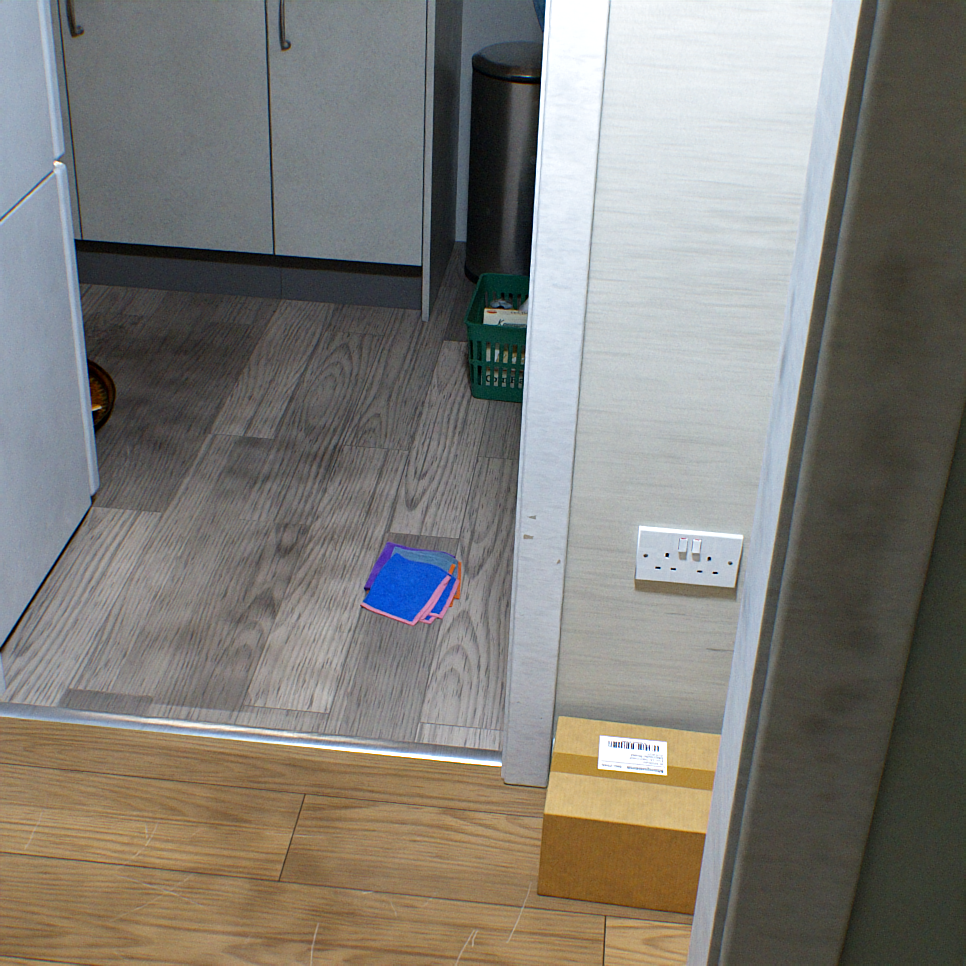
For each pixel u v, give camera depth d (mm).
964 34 632
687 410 2082
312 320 3924
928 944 910
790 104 1859
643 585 2233
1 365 2531
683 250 1967
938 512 748
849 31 671
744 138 1886
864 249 682
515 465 3319
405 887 2235
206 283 4029
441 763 2473
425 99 3668
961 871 878
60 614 2781
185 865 2255
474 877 2257
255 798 2384
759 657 817
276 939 2139
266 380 3621
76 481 2948
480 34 4133
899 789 853
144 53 3665
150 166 3808
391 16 3561
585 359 2059
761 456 2106
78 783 2397
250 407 3501
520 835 2337
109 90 3720
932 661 807
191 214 3861
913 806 858
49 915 2161
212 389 3570
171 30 3630
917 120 651
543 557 2209
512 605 2274
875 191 669
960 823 861
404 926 2170
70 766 2430
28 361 2648
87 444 3004
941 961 915
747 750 850
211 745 2488
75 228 3913
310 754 2479
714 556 2185
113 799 2369
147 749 2473
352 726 2543
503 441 3410
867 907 900
